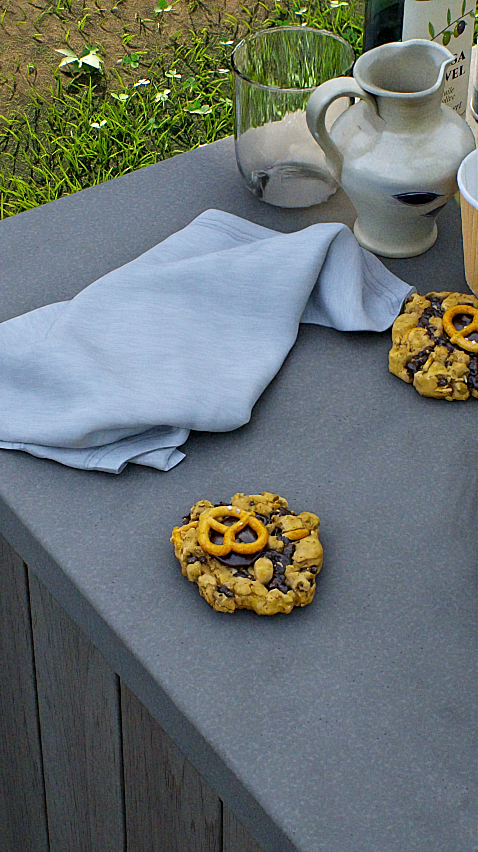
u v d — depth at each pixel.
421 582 1.186
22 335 1.336
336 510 1.228
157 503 1.232
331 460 1.260
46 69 3.158
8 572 1.370
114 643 1.168
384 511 1.228
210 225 1.412
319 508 1.230
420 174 1.341
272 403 1.297
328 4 3.302
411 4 1.376
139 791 1.311
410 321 1.323
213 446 1.268
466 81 1.441
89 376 1.251
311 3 3.304
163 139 3.026
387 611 1.170
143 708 1.251
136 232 1.424
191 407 1.253
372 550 1.205
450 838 1.056
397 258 1.404
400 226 1.384
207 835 1.239
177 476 1.248
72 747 1.392
